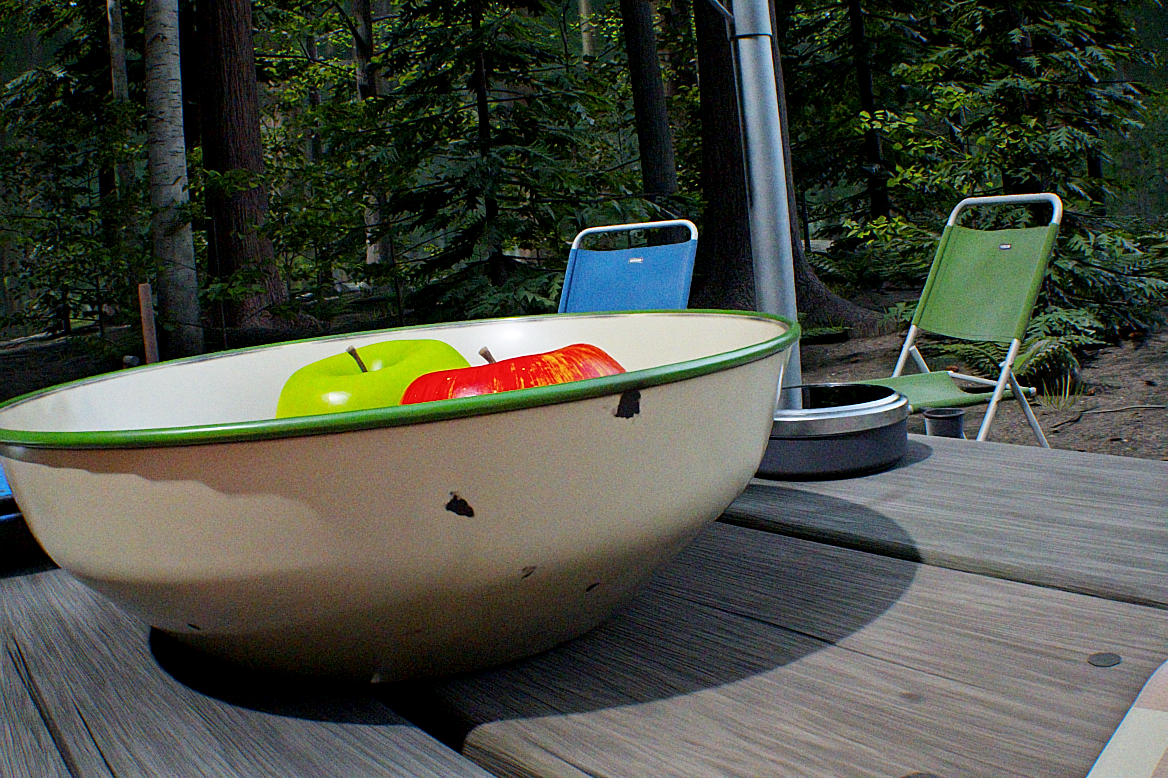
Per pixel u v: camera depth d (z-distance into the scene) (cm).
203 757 21.5
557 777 20.3
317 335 686.1
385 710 23.7
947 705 20.7
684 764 19.9
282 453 19.4
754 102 123.7
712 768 19.6
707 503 24.4
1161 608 24.5
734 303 670.5
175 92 555.5
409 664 24.2
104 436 19.7
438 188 610.5
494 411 19.7
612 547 22.6
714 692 23.1
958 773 17.9
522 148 541.1
